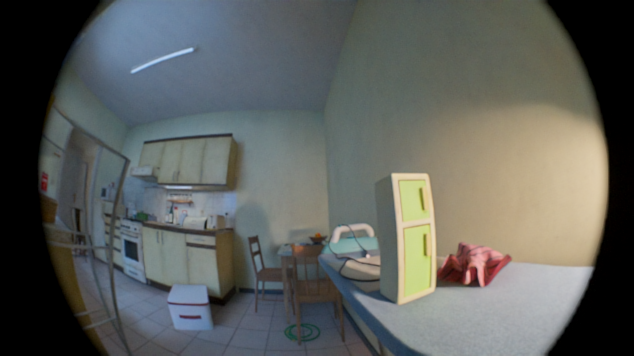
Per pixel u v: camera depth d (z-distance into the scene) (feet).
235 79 6.307
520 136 0.695
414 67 1.897
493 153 0.984
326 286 4.198
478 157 1.152
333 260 1.963
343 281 1.179
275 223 7.431
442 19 1.125
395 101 2.500
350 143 4.841
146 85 4.692
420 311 0.565
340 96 5.779
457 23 0.956
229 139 6.972
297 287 3.569
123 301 1.913
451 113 1.432
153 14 1.831
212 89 6.563
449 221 1.498
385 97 2.800
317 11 3.770
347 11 3.763
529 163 0.633
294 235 7.432
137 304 2.325
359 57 3.809
